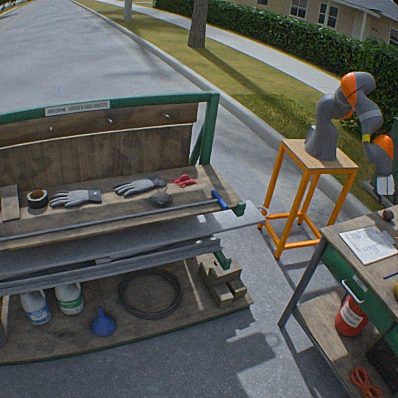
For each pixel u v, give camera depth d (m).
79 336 1.751
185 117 1.646
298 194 2.174
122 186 1.584
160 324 1.894
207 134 1.760
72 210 1.442
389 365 1.465
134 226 1.416
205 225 1.831
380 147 1.507
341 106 1.834
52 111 1.347
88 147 1.598
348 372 1.540
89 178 1.709
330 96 1.951
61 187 1.569
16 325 1.720
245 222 1.886
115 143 1.647
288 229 2.356
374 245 1.480
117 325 1.850
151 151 1.764
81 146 1.578
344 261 1.437
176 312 1.975
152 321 1.904
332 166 2.093
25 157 1.480
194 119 1.674
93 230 1.357
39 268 1.468
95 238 1.659
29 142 1.467
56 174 1.612
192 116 1.659
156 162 1.821
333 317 1.852
